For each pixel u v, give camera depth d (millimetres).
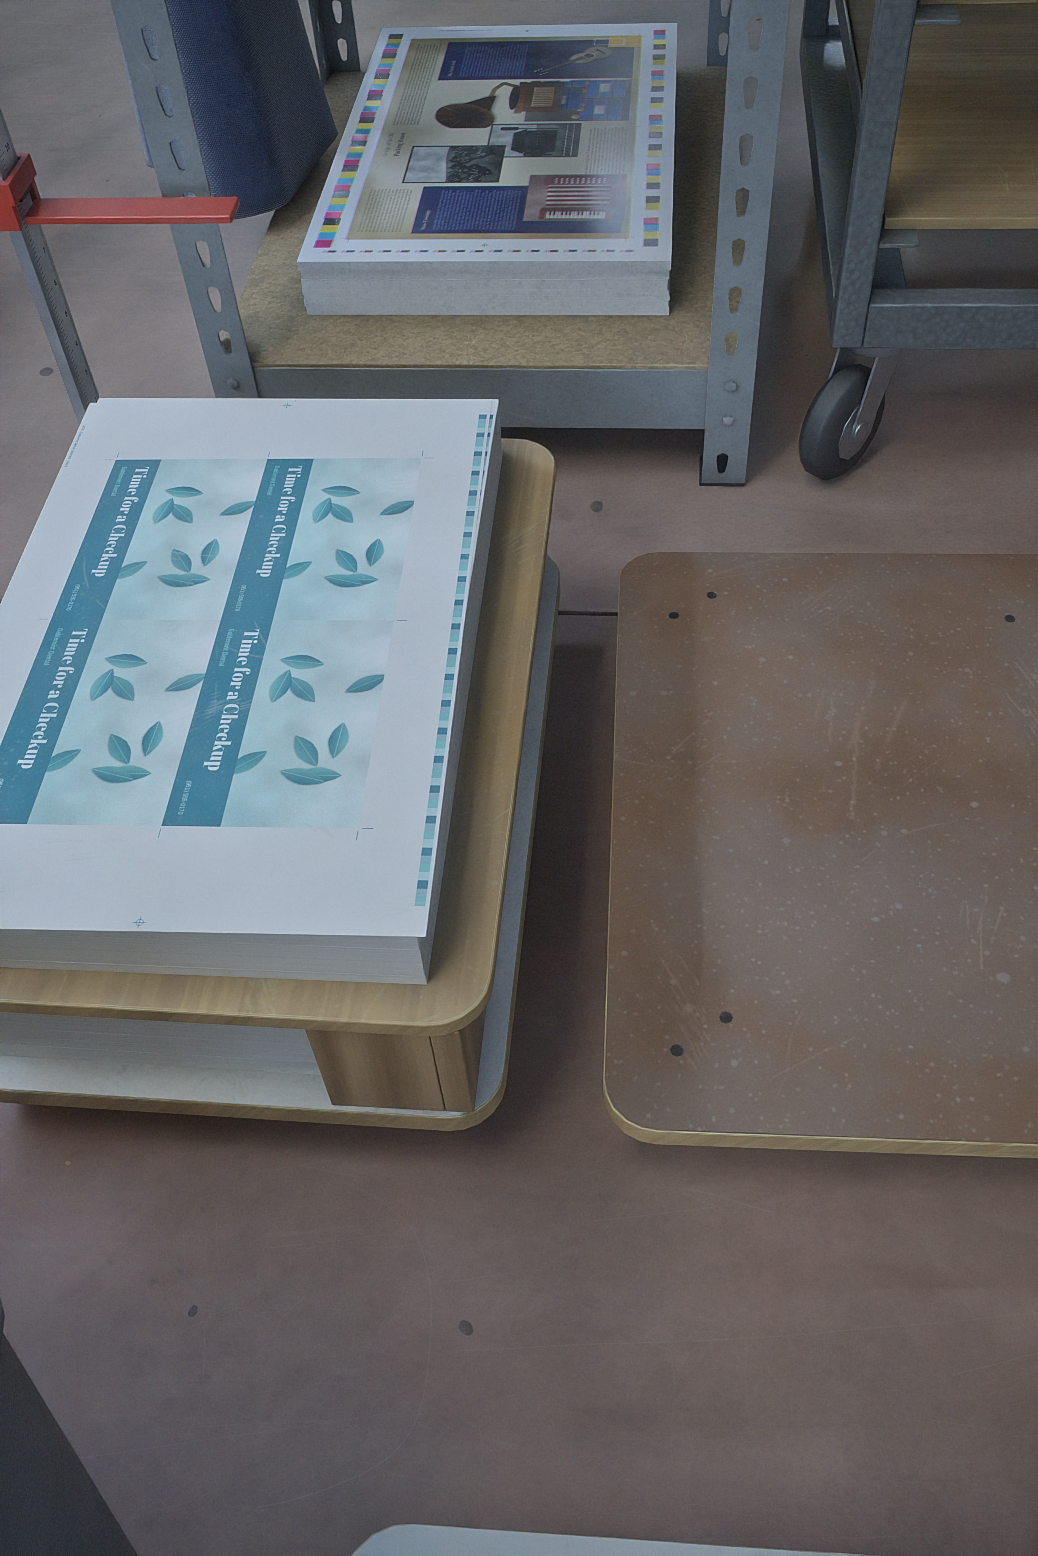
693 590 994
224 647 767
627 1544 599
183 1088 753
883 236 1022
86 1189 797
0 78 1814
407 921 641
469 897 704
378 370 1127
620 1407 706
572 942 892
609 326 1143
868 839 842
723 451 1159
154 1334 741
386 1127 814
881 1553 658
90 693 748
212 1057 750
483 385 1130
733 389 1107
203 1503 686
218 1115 759
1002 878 818
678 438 1235
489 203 1187
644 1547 598
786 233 1460
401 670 748
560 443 1239
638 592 996
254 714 732
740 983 780
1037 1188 771
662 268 1117
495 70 1361
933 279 1388
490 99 1319
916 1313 730
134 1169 804
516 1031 851
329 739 718
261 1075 756
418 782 696
